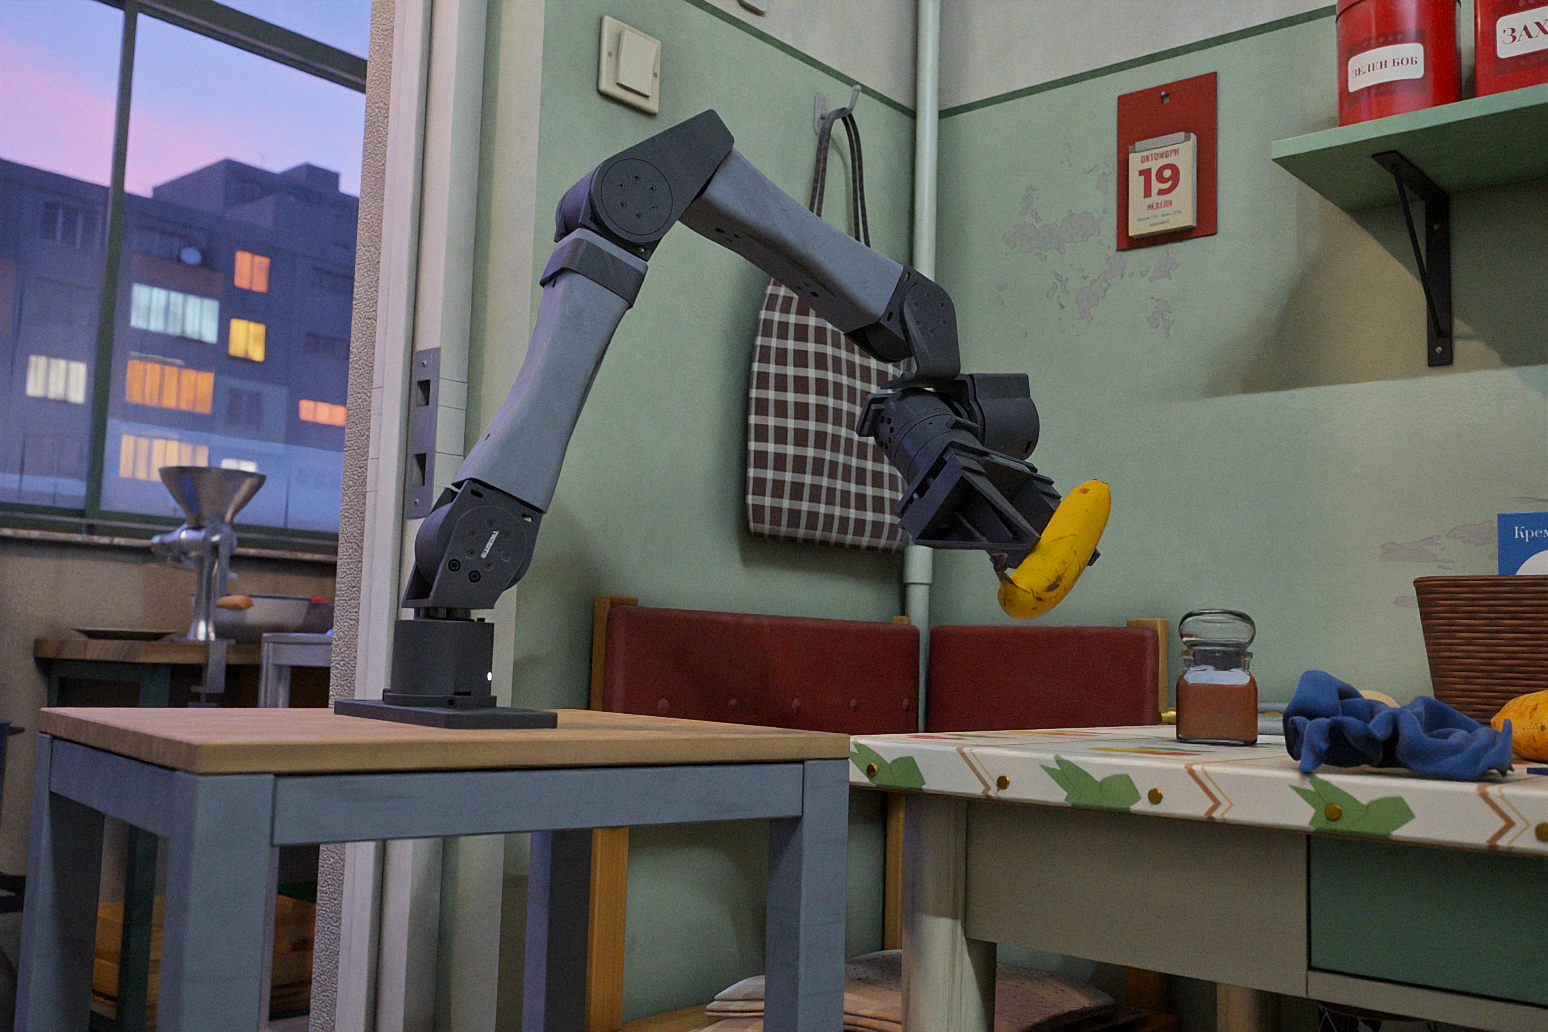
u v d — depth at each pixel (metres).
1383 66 1.334
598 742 0.815
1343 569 1.467
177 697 2.939
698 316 1.537
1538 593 1.080
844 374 1.647
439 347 1.390
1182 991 1.535
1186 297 1.608
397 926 1.347
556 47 1.401
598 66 1.442
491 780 0.775
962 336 1.801
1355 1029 1.052
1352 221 1.495
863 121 1.776
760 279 1.616
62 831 0.929
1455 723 0.842
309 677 2.816
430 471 1.380
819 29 1.717
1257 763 0.874
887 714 1.658
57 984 0.922
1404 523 1.432
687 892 1.488
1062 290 1.712
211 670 2.512
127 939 2.431
